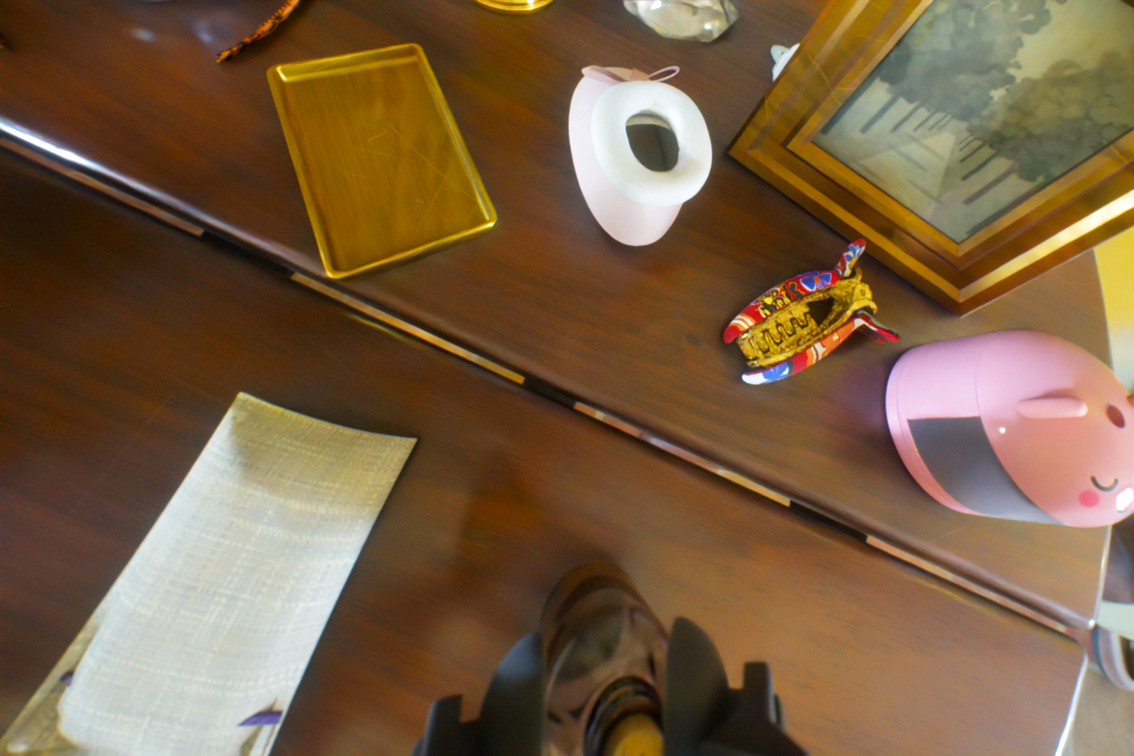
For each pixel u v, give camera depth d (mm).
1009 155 241
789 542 213
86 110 213
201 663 133
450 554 178
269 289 201
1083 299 344
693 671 104
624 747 98
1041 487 186
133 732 126
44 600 146
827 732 185
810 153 281
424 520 180
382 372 199
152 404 174
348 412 189
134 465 165
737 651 189
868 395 258
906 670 203
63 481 158
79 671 131
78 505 157
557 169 269
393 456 174
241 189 217
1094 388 194
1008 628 222
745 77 352
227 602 139
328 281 213
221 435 162
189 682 131
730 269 271
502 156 263
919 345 283
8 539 149
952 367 227
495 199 250
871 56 237
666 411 224
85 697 127
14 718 134
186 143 219
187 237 203
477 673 165
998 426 196
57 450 161
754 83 352
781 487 225
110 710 126
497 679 105
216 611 138
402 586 170
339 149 235
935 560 231
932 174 263
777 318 260
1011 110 230
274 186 221
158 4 247
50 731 129
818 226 305
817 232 302
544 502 194
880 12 227
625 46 331
